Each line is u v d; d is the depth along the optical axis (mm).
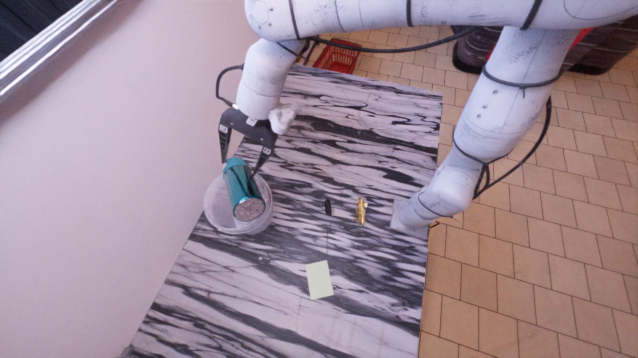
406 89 1062
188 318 680
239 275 728
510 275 1349
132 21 446
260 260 746
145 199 580
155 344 654
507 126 299
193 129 677
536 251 1403
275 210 820
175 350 646
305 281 715
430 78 2081
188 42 582
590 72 2022
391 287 700
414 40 2325
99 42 404
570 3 171
